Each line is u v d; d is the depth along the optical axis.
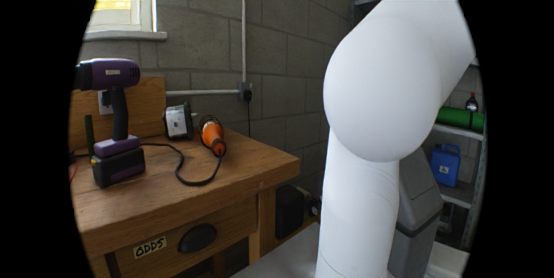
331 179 0.270
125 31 0.656
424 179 0.865
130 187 0.391
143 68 0.760
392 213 0.227
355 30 0.146
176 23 0.819
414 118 0.127
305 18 1.367
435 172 1.446
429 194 0.838
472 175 1.383
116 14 0.755
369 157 0.155
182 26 0.839
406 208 0.759
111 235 0.283
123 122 0.422
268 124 1.283
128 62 0.415
